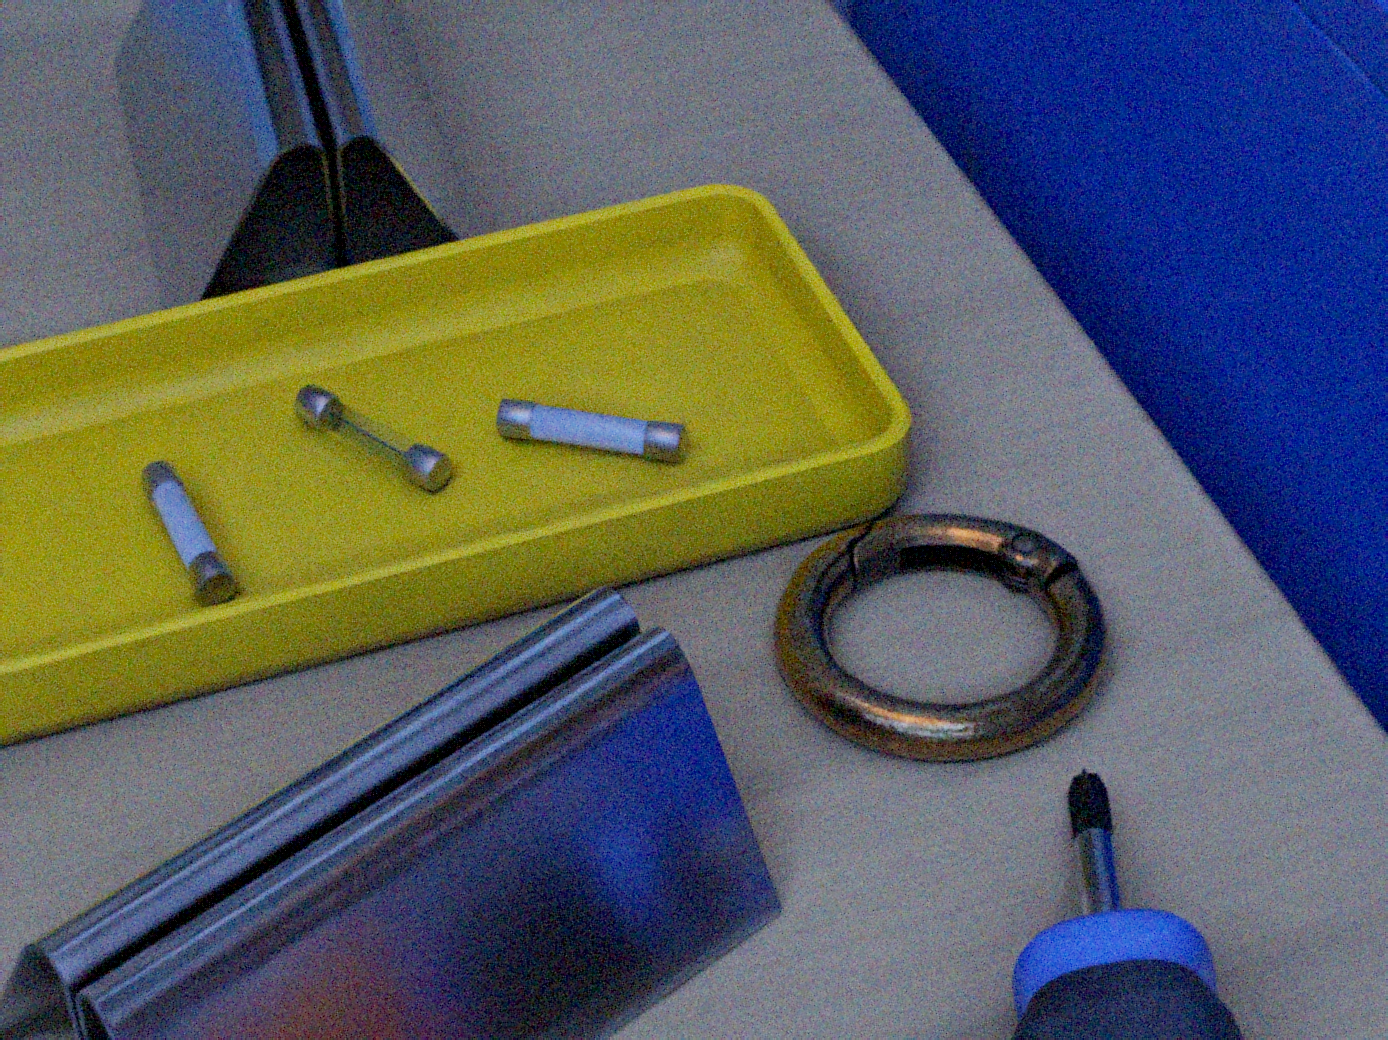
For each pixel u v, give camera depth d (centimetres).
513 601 50.9
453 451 54.1
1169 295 63.1
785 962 45.7
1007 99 68.7
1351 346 56.1
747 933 46.1
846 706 48.7
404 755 43.6
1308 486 59.1
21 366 54.2
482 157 61.3
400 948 42.6
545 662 44.9
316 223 58.5
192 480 53.7
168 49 61.2
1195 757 48.7
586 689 44.4
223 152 56.9
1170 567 52.0
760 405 54.9
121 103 63.1
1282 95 56.3
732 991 45.3
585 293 57.2
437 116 61.9
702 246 57.8
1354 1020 44.6
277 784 48.6
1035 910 46.4
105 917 41.2
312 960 41.8
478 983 43.3
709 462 53.8
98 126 62.5
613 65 63.7
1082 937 42.7
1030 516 53.0
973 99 70.6
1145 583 51.7
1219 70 58.5
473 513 52.9
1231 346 60.9
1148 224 63.2
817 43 64.1
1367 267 54.8
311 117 55.6
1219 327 61.2
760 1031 44.8
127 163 61.5
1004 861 47.1
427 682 50.3
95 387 55.0
